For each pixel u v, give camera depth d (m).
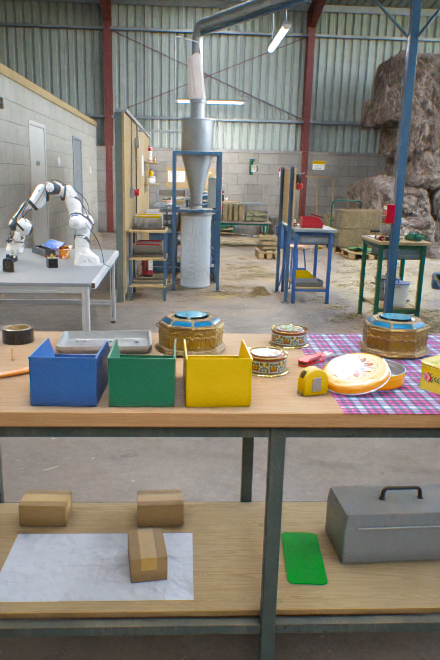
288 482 2.924
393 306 6.126
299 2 6.405
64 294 7.338
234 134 15.218
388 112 12.514
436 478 2.999
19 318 6.077
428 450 3.311
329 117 15.259
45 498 2.147
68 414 1.469
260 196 15.315
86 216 4.754
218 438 3.398
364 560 1.956
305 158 15.145
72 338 2.101
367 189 12.718
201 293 7.602
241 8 7.144
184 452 3.215
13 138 7.695
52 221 10.019
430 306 7.158
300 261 10.803
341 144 15.396
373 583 1.862
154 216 6.912
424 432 1.586
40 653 1.847
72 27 14.362
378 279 6.006
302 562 1.950
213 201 8.160
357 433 1.578
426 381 1.674
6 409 1.473
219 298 7.326
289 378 1.753
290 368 1.846
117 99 14.910
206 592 1.804
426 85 12.391
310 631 1.717
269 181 15.237
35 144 8.834
